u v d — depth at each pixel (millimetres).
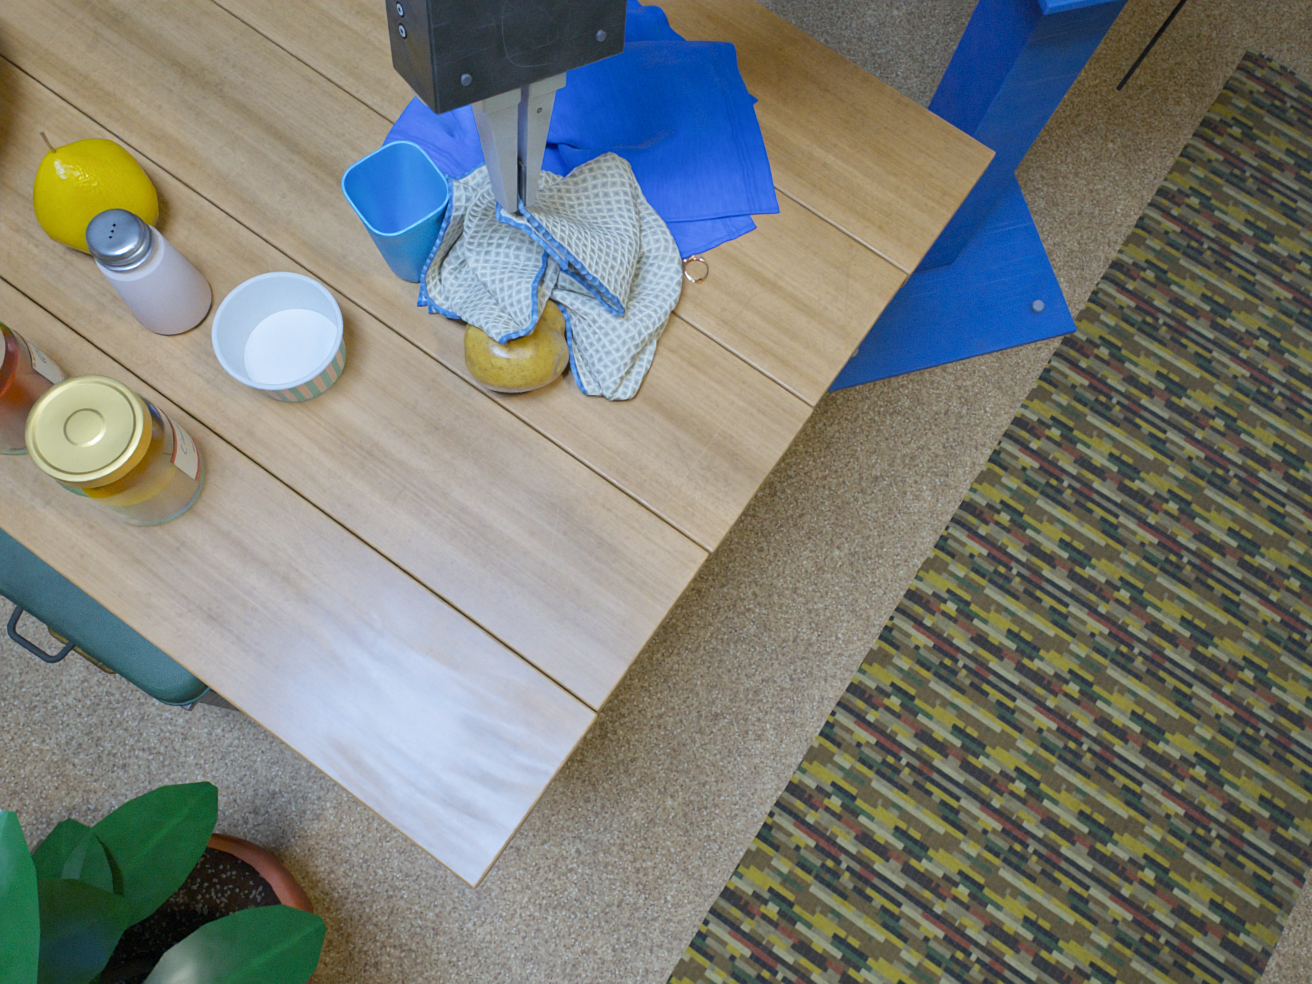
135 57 887
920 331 1667
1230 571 1601
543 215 723
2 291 825
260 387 763
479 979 1397
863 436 1631
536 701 763
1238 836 1496
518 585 785
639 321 808
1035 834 1481
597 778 1473
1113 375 1678
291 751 1460
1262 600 1591
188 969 834
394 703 758
